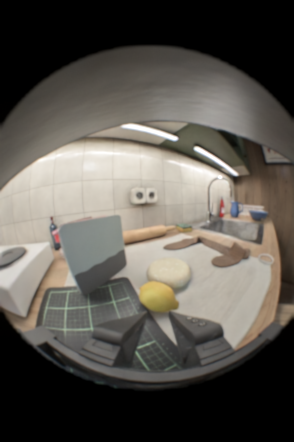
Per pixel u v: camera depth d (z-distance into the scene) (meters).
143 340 0.070
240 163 0.637
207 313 0.102
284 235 0.522
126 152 0.468
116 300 0.147
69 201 0.377
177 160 0.629
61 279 0.175
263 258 0.178
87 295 0.146
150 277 0.193
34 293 0.085
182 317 0.059
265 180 0.734
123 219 0.511
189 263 0.264
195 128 0.347
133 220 0.536
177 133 0.412
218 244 0.341
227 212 1.118
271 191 0.683
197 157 0.707
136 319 0.060
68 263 0.129
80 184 0.391
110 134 0.389
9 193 0.176
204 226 0.666
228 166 0.756
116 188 0.475
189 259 0.285
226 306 0.101
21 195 0.231
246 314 0.063
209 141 0.440
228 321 0.070
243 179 1.052
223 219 0.815
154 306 0.112
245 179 1.022
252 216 0.644
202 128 0.335
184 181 0.676
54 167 0.312
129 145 0.469
